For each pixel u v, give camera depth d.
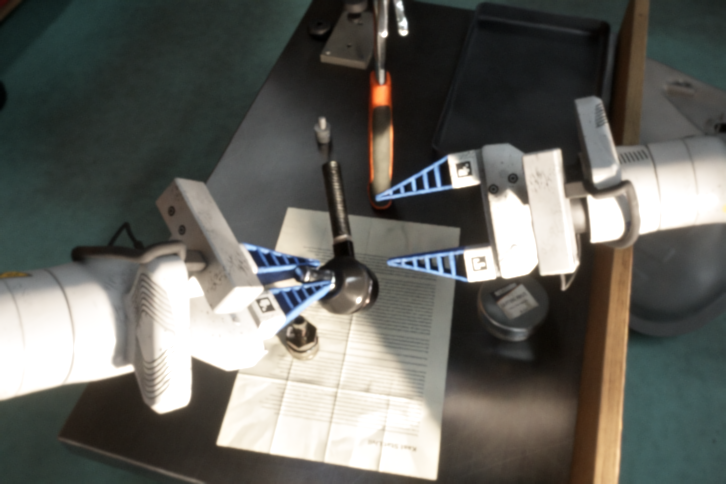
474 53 0.974
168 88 2.226
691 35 2.364
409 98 0.921
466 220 0.790
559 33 1.000
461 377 0.668
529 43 0.986
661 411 1.527
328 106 0.913
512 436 0.631
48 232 1.863
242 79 2.249
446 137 0.870
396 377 0.669
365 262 0.754
